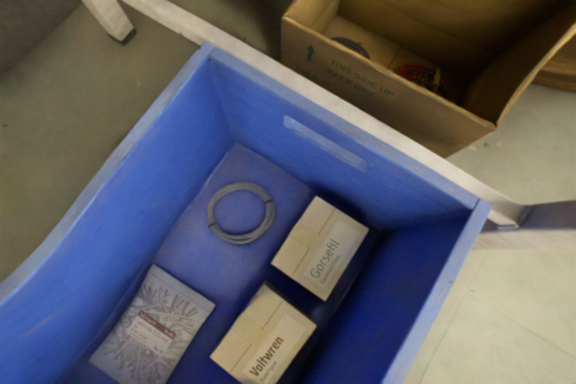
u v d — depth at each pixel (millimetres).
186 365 454
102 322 463
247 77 299
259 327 400
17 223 521
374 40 587
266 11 611
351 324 377
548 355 471
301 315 403
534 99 561
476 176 531
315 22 502
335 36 589
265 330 400
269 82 297
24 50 588
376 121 367
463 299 486
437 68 572
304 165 436
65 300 330
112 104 569
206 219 503
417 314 251
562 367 469
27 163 545
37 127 561
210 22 607
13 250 511
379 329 299
